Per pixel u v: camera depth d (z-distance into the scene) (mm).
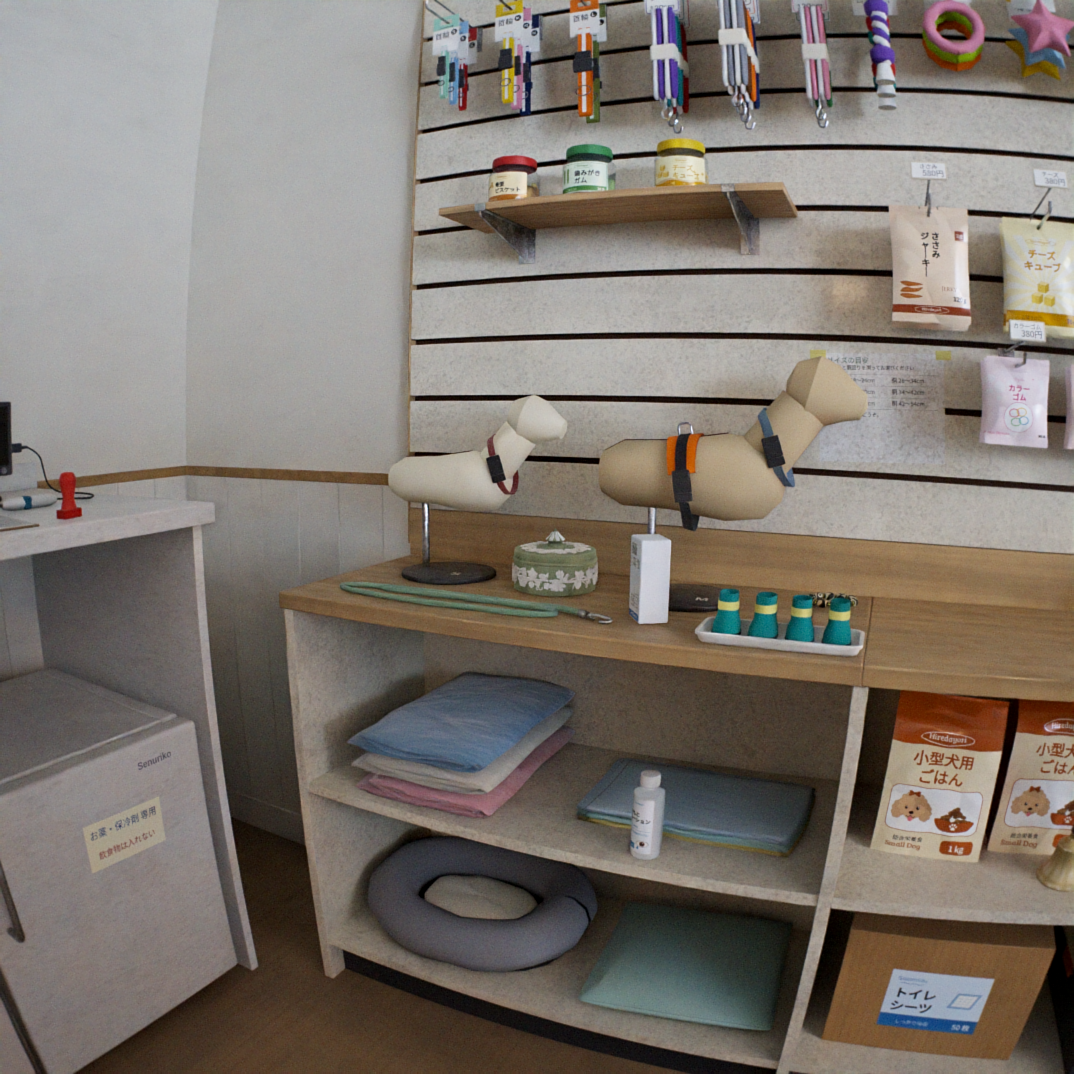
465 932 1153
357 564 1546
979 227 1007
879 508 1126
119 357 1518
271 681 1688
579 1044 1093
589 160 1177
